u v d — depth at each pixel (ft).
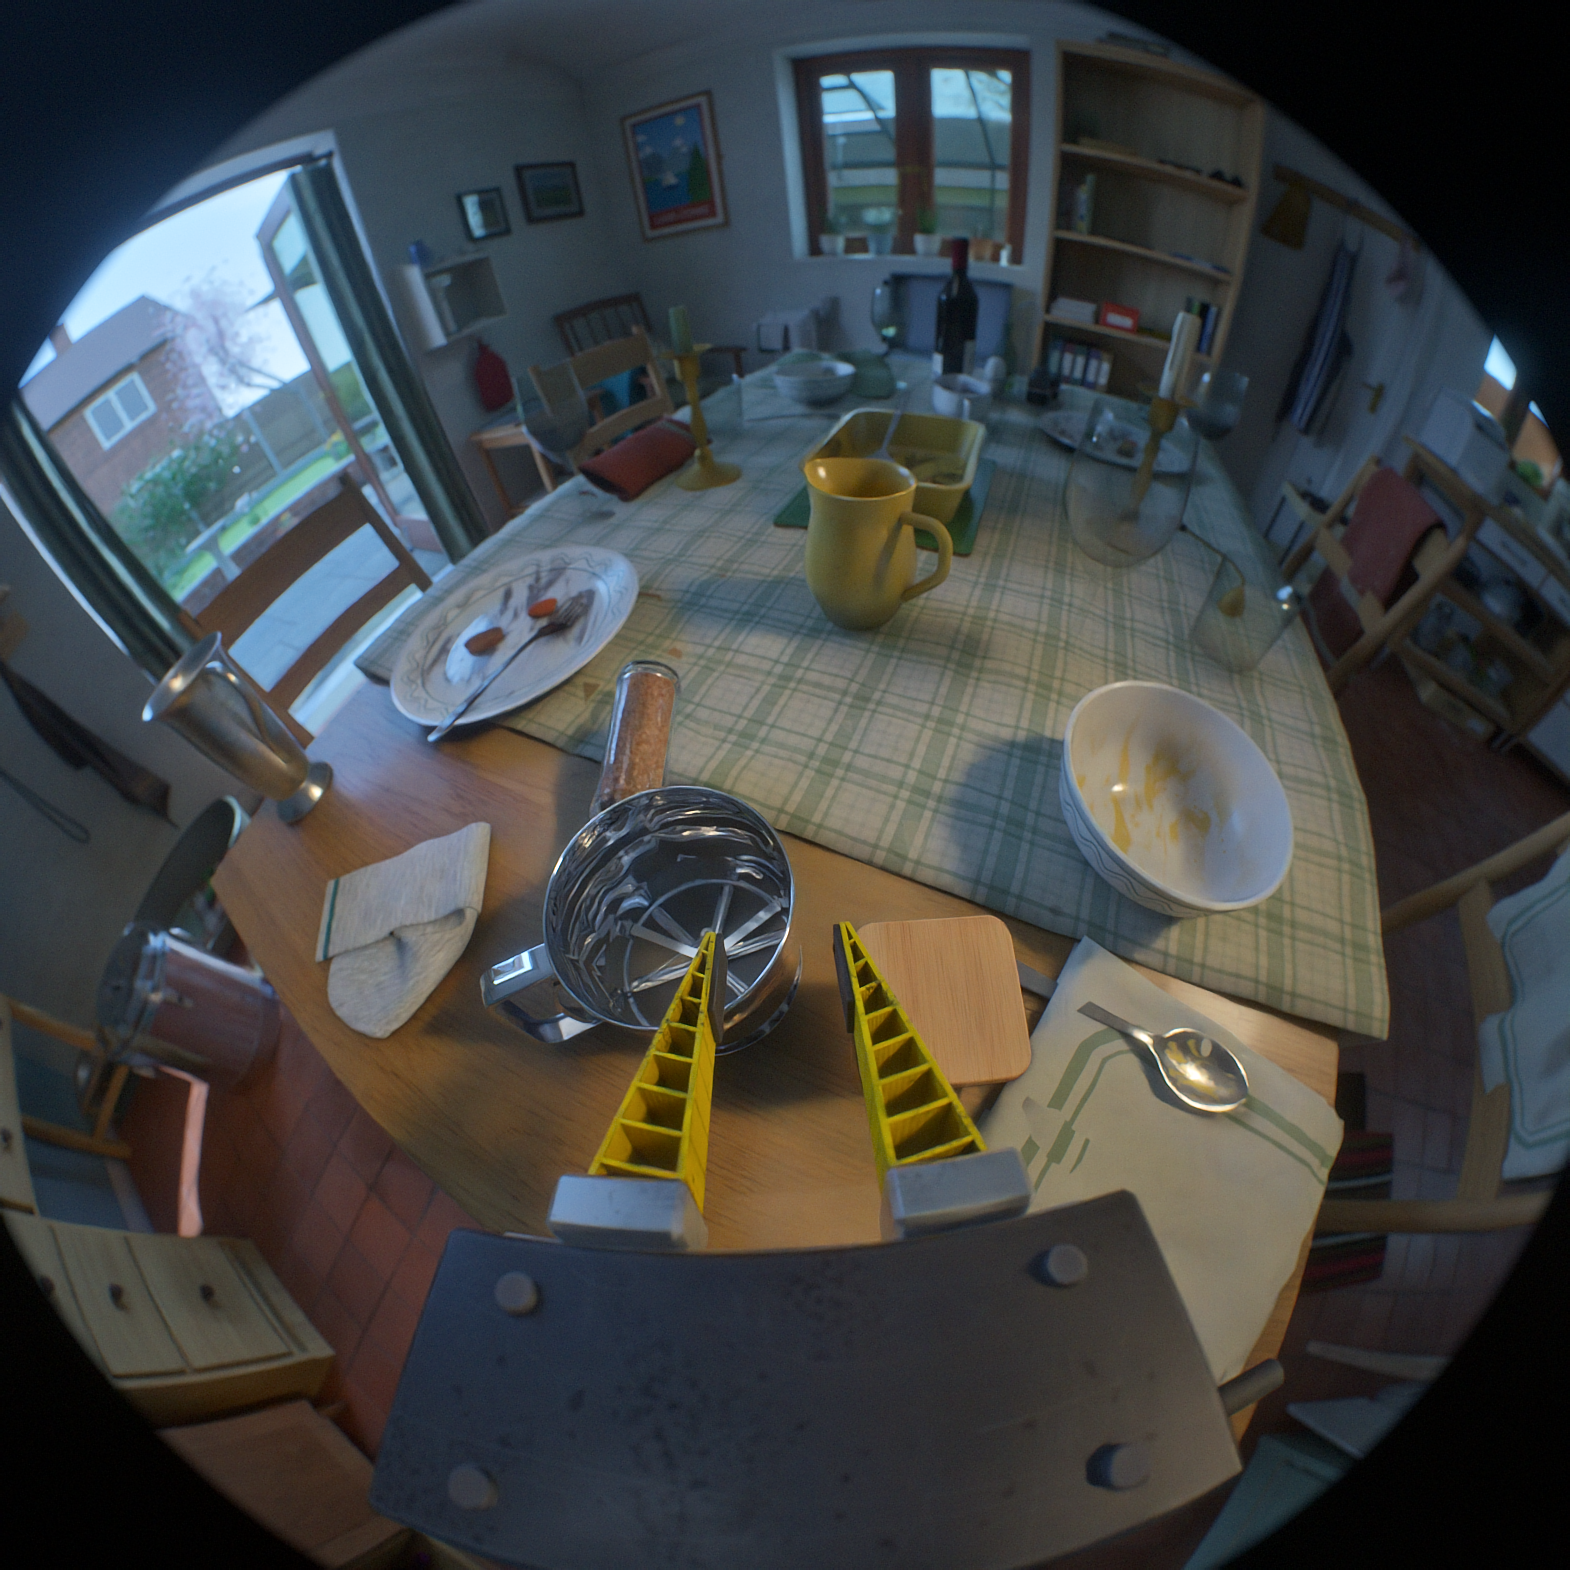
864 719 1.140
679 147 4.018
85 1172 1.728
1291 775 0.911
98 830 2.855
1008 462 1.896
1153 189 2.547
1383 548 1.381
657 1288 0.180
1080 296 4.242
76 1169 1.637
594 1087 0.788
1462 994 2.152
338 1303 2.090
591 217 5.057
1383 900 2.827
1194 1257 0.500
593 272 5.787
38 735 1.944
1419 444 2.528
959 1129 0.292
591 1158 0.725
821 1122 0.733
